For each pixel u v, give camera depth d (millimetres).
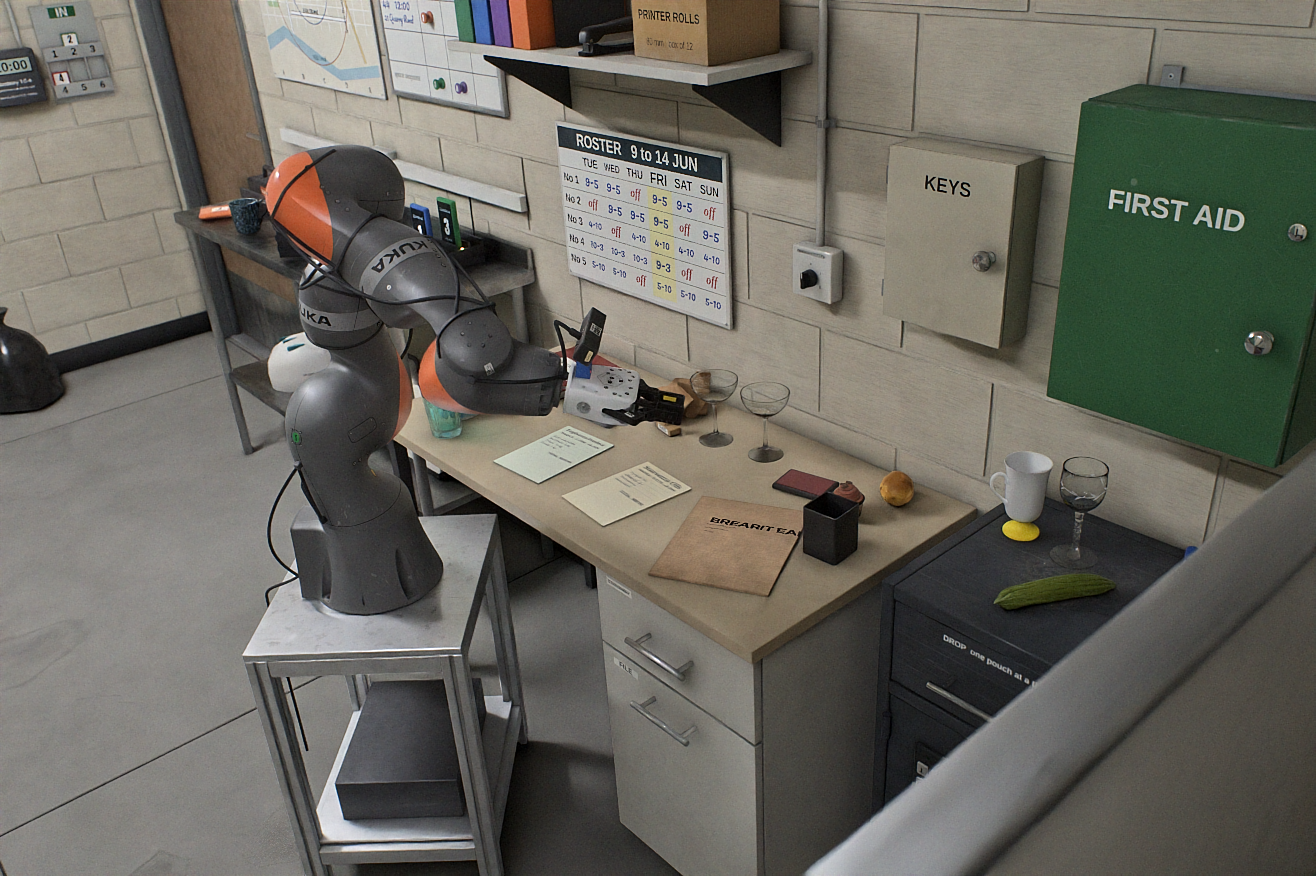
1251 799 860
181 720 2779
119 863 2378
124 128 4710
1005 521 1872
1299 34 1405
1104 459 1830
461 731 2044
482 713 2472
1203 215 1420
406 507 2064
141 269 4938
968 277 1810
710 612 1823
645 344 2689
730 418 2454
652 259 2526
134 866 2369
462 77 2857
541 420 2496
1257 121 1337
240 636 3079
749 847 1971
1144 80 1568
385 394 1953
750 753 1861
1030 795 541
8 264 4583
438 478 3148
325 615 2062
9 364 4400
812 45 1989
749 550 1971
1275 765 877
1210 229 1420
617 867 2298
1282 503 762
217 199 4801
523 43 2199
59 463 4086
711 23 1877
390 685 2466
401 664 1975
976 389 1979
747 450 2317
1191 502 1739
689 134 2311
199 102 4563
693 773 2031
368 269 1642
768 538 2003
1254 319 1417
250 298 4918
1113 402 1610
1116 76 1596
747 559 1946
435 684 2461
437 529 2312
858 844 520
